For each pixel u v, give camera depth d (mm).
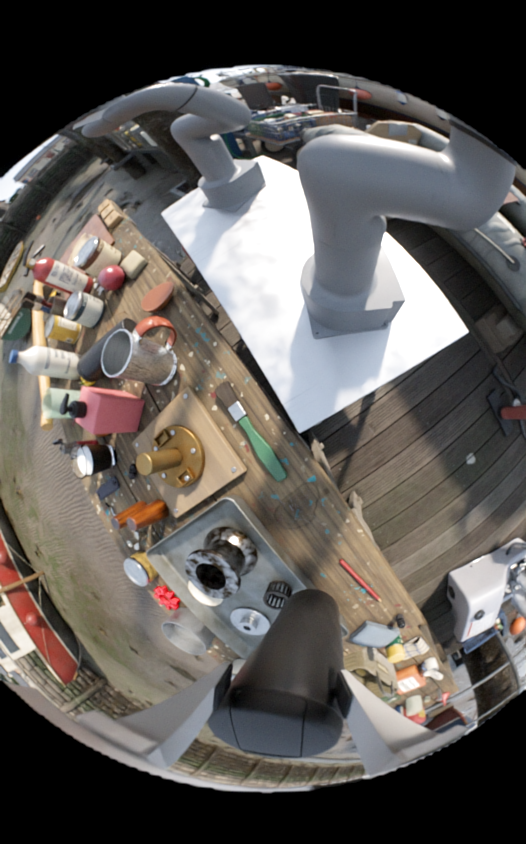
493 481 894
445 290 922
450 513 974
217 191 319
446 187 61
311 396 354
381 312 263
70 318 424
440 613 959
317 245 187
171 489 432
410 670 521
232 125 131
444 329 291
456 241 547
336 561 372
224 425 416
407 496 1044
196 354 426
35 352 364
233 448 413
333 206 118
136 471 472
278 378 366
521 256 311
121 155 1780
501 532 862
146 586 503
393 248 300
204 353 422
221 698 58
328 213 128
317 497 378
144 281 463
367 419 1089
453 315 283
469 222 80
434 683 489
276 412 391
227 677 71
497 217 293
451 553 965
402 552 1049
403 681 493
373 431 1083
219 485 404
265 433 397
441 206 79
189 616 433
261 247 363
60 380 572
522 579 542
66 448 415
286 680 73
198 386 427
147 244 465
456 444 964
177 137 153
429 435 1006
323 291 267
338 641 126
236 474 394
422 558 1016
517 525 820
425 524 1015
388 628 333
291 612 165
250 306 374
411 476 1040
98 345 411
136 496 484
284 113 547
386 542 1075
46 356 395
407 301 305
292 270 351
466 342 916
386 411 1062
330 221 137
